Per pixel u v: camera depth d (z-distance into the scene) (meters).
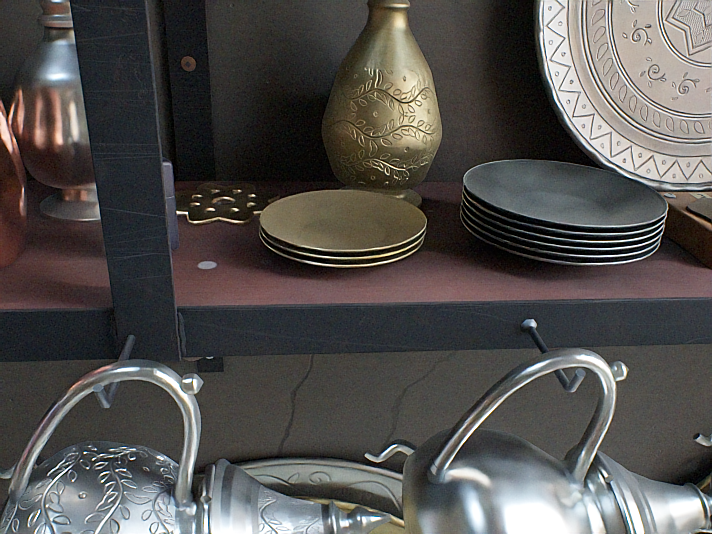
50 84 0.386
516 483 0.324
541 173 0.454
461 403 0.648
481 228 0.399
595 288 0.368
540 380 0.645
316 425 0.641
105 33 0.261
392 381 0.627
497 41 0.496
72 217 0.426
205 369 0.593
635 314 0.352
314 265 0.381
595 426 0.332
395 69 0.419
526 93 0.516
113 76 0.268
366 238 0.394
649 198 0.408
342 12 0.475
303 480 0.665
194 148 0.503
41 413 0.601
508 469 0.331
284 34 0.477
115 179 0.287
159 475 0.332
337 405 0.633
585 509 0.335
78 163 0.402
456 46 0.494
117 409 0.608
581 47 0.487
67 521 0.295
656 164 0.524
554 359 0.310
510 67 0.505
